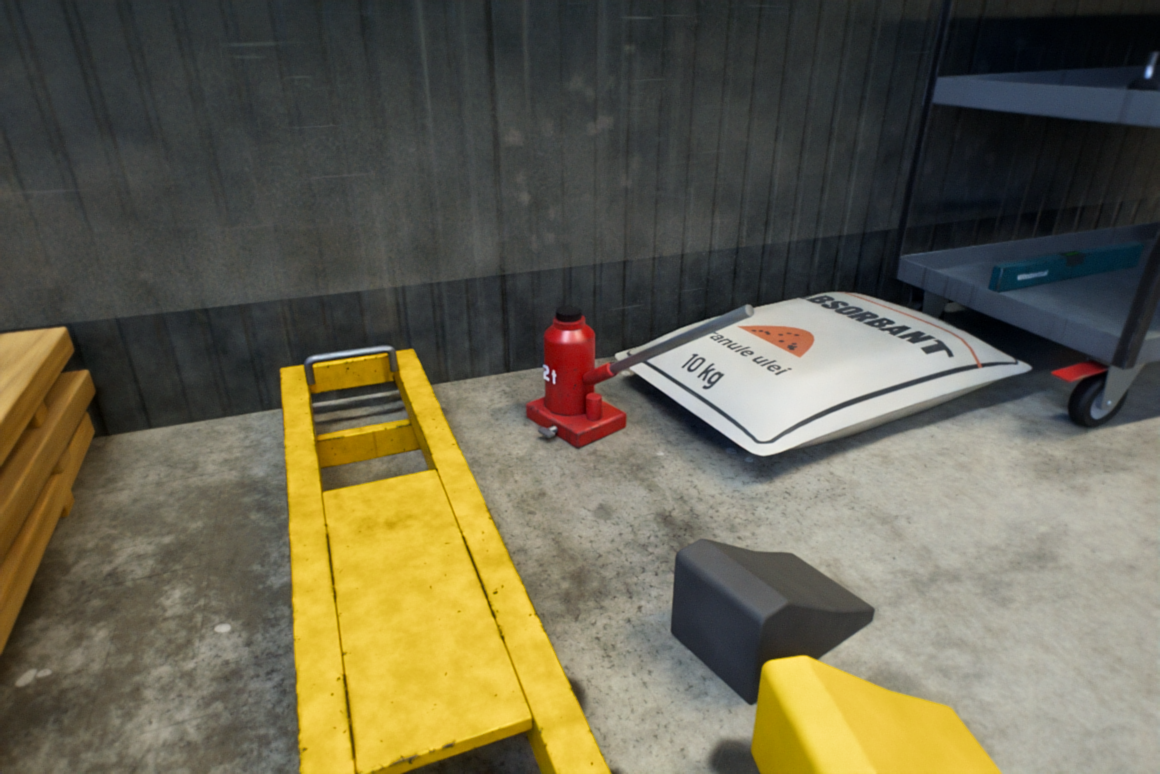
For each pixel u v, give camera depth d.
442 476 0.919
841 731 0.569
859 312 1.350
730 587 0.714
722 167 1.402
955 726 0.675
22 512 0.838
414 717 0.600
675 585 0.778
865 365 1.152
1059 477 1.088
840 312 1.350
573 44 1.214
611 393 1.342
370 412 1.282
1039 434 1.200
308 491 0.892
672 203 1.397
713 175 1.402
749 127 1.387
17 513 0.826
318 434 1.215
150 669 0.776
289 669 0.773
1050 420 1.242
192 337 1.197
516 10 1.163
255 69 1.075
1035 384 1.364
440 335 1.344
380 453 1.144
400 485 0.901
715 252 1.475
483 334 1.373
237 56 1.062
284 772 0.668
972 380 1.221
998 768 0.669
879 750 0.570
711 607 0.735
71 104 1.020
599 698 0.736
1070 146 1.685
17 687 0.759
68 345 1.081
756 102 1.371
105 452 1.170
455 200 1.252
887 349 1.197
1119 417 1.250
